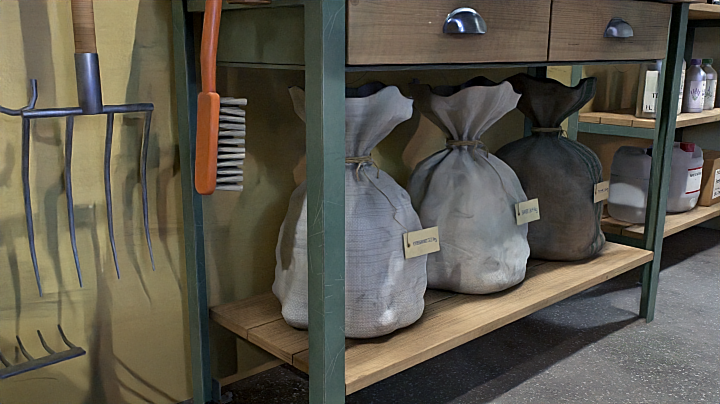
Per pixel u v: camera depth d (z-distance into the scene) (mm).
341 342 1031
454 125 1418
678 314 1861
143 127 1232
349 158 1208
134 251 1263
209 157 972
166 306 1328
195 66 1280
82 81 1066
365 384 1087
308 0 916
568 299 1967
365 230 1144
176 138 1280
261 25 1071
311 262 1001
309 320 1028
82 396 1244
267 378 1489
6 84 1067
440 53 1067
